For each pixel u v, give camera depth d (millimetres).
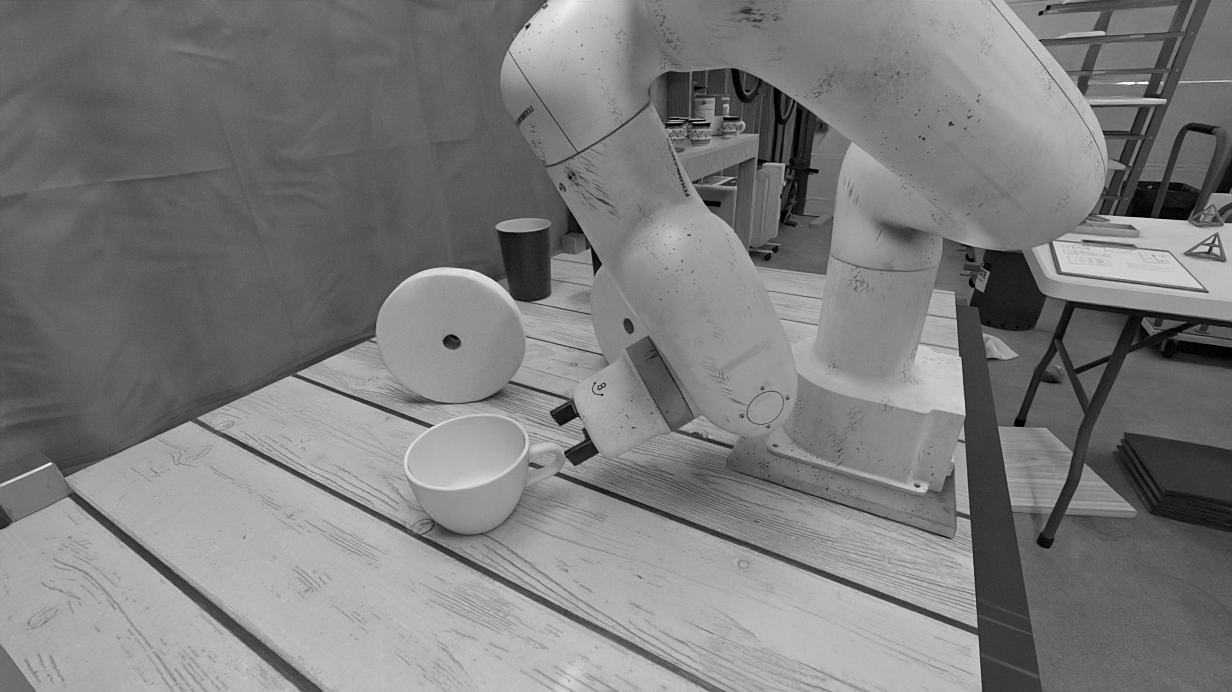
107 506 442
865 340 408
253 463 490
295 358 662
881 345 406
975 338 696
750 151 2566
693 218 302
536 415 551
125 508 440
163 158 502
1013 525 403
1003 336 2495
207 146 536
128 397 515
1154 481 1480
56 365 462
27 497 432
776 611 338
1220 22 3218
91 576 377
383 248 743
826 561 373
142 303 520
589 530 405
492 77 861
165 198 510
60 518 431
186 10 501
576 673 306
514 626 333
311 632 333
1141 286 1029
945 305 794
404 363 546
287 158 608
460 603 350
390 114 718
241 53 550
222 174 553
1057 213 269
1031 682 297
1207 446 1567
